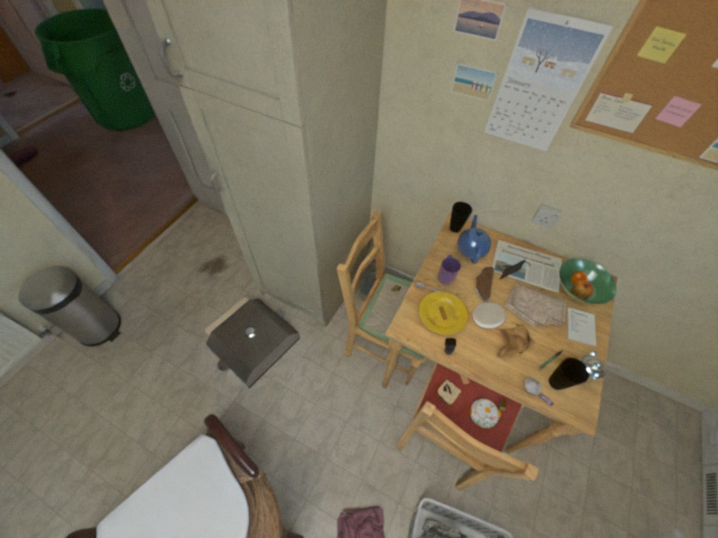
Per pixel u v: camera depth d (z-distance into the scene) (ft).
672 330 5.642
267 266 6.498
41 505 5.606
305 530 5.500
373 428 6.345
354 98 4.366
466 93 4.497
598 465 6.081
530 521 5.619
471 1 3.781
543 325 4.846
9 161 5.384
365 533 5.382
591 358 4.271
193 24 3.325
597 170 4.427
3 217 5.630
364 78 4.389
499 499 5.778
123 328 7.323
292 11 2.822
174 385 6.697
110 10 5.962
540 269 5.340
